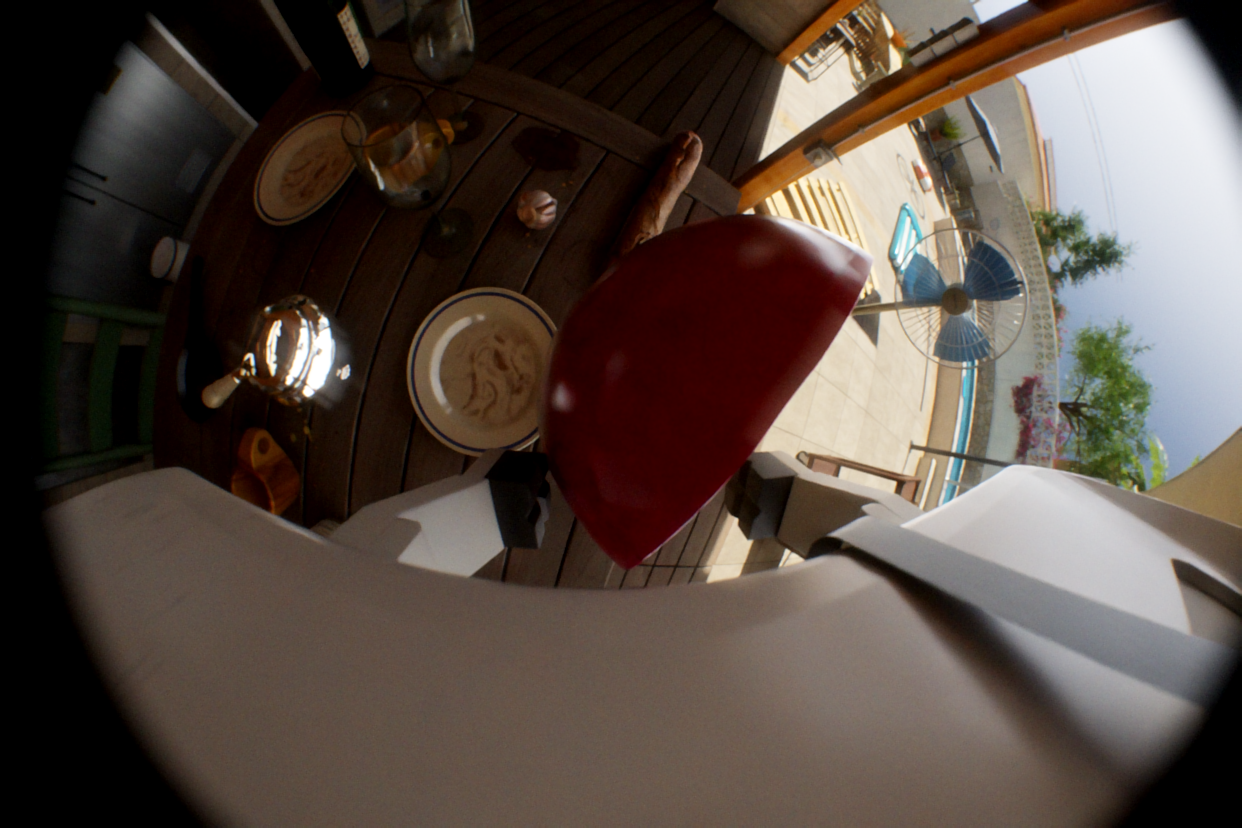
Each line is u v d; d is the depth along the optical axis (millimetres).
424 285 253
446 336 264
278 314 109
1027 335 3535
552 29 754
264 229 115
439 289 262
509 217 288
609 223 346
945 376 3303
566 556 350
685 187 365
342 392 211
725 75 1270
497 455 55
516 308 291
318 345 152
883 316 2181
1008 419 3784
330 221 173
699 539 816
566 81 875
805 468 60
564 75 858
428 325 246
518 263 302
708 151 1246
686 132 346
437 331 254
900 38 1783
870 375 2067
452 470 282
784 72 1565
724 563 1473
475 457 296
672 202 341
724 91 1273
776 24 1163
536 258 311
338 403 208
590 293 64
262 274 127
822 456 1465
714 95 1240
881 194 2316
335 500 202
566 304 333
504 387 303
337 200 171
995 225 4257
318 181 145
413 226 234
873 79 2198
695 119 1196
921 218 3223
